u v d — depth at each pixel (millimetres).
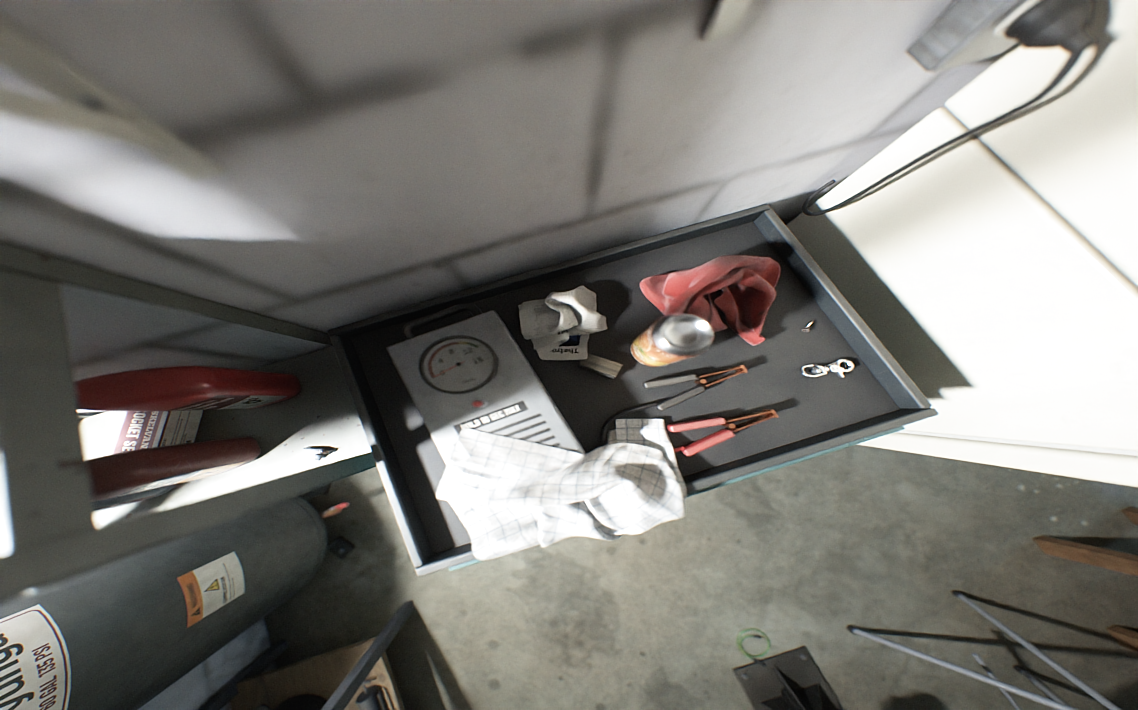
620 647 1134
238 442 465
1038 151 290
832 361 398
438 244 349
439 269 402
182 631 647
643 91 236
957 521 1181
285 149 201
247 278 311
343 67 168
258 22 143
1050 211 301
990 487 1203
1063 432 364
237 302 345
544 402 340
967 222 353
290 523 967
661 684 1105
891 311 467
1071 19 213
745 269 380
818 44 241
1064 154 279
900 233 413
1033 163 295
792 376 396
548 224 375
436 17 160
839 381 393
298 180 225
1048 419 370
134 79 149
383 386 414
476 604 1183
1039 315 337
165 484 406
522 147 254
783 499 1222
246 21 142
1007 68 284
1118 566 1009
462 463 328
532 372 349
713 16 195
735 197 448
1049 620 1102
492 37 175
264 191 225
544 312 405
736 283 385
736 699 1087
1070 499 1183
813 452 351
